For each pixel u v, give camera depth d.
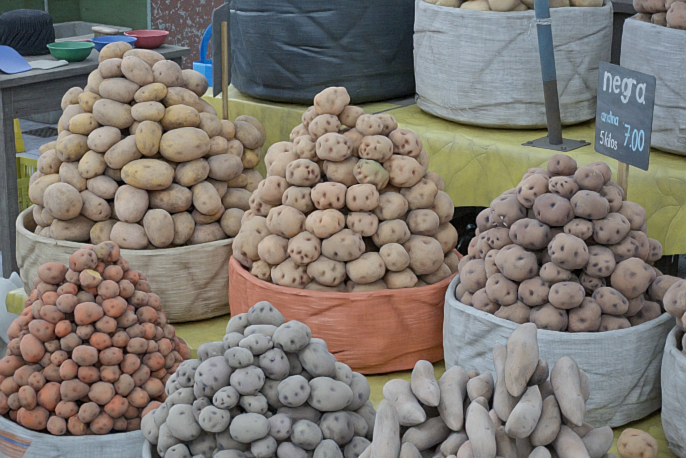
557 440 2.465
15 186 5.061
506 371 2.508
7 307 3.766
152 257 3.430
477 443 2.392
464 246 4.274
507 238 2.984
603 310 2.890
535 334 2.595
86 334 3.055
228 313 3.605
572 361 2.565
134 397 3.062
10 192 5.049
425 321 3.195
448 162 3.543
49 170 3.559
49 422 3.032
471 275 3.001
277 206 3.320
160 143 3.466
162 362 3.115
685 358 2.721
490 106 3.543
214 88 3.576
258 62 3.835
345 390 2.803
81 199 3.432
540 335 2.863
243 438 2.725
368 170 3.168
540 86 3.513
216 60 3.584
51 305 3.079
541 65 3.364
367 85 3.851
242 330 2.910
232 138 3.974
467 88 3.545
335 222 3.131
